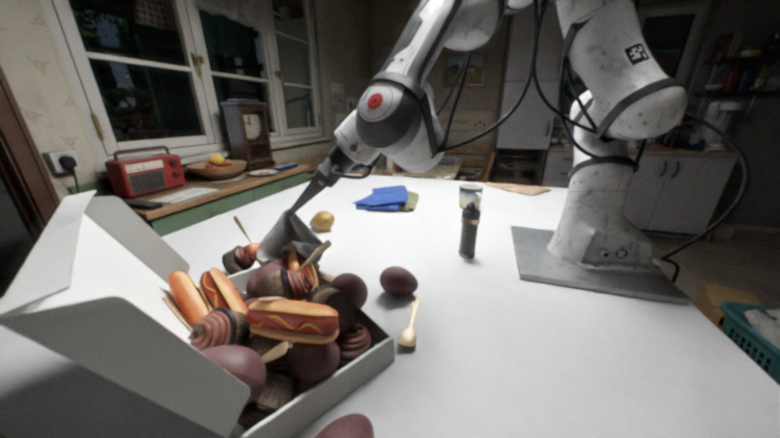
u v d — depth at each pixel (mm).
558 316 513
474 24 422
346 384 362
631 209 2923
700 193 2705
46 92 1035
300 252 539
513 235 816
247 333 388
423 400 363
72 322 177
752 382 387
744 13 2612
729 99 2837
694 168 2654
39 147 1033
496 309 531
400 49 392
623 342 455
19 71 970
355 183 1483
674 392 373
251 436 284
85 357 186
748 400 363
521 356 429
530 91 2844
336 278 427
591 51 528
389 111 363
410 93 367
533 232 836
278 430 306
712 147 2656
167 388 225
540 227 912
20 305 161
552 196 1250
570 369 407
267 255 604
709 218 2751
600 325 491
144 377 212
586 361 420
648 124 487
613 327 487
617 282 589
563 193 1297
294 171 1771
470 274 647
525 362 418
